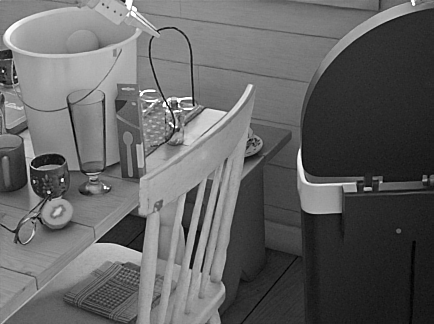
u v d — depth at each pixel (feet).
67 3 10.959
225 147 6.588
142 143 6.956
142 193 6.077
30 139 7.696
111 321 7.363
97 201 6.805
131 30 7.285
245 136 7.114
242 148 7.154
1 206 6.847
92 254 8.153
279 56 9.863
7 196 6.959
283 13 9.662
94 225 6.541
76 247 6.389
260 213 10.173
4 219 6.695
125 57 6.945
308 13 9.527
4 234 6.531
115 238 11.166
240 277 10.341
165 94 10.742
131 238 11.141
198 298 7.526
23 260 6.249
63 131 7.033
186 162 6.187
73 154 7.108
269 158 9.460
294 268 10.404
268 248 10.762
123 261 8.031
